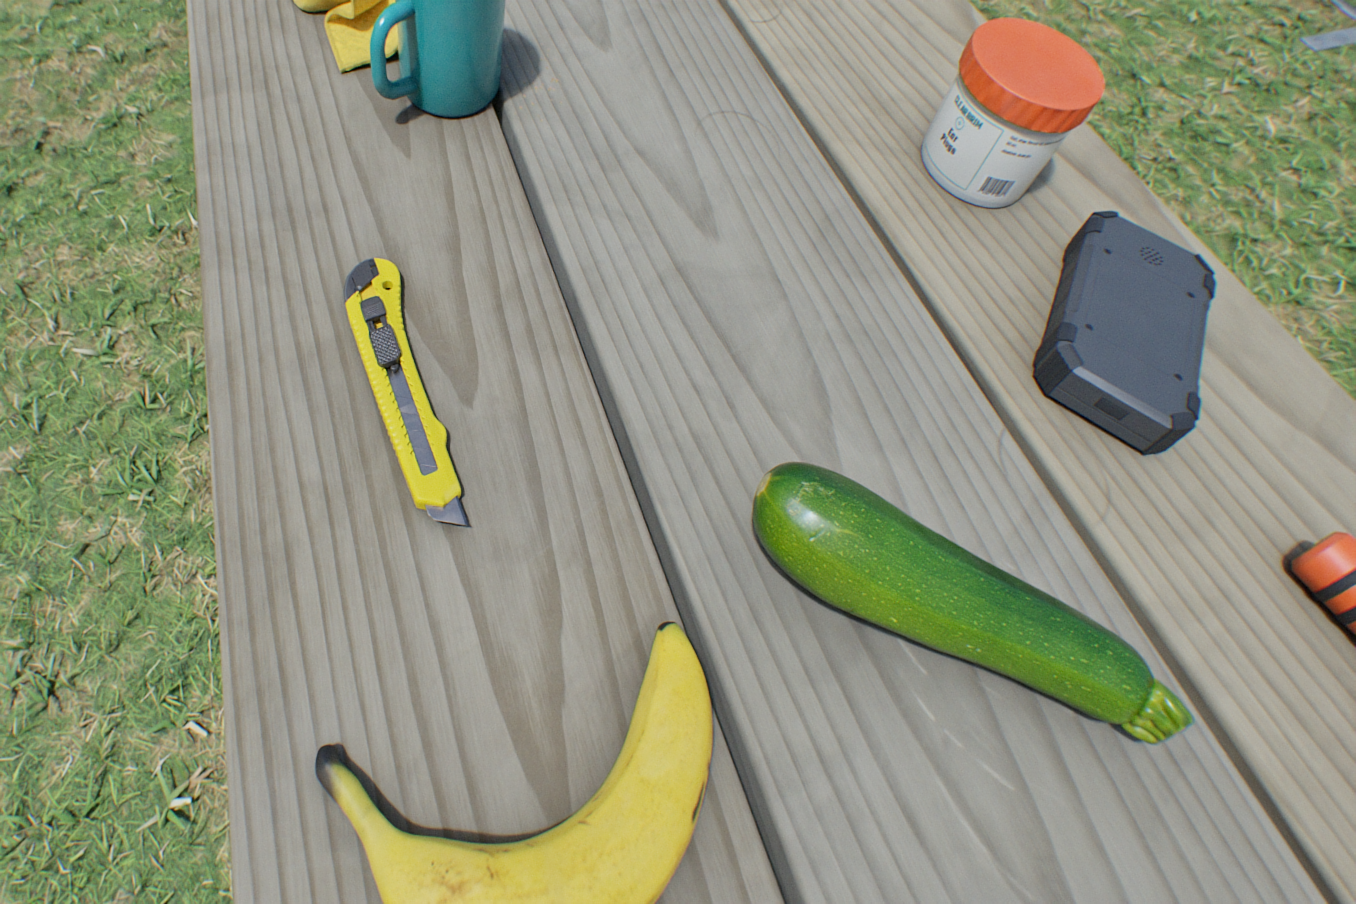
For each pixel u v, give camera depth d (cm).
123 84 171.8
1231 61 196.7
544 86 57.4
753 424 42.4
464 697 34.1
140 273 143.3
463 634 35.6
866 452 41.8
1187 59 196.3
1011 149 48.9
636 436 41.7
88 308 138.4
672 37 61.5
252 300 45.4
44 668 105.5
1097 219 48.4
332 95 55.7
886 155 55.0
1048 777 33.5
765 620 36.6
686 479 40.4
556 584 37.1
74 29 181.6
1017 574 38.4
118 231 147.2
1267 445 43.2
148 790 98.3
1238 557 39.5
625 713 34.1
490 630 35.7
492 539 38.1
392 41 58.3
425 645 35.2
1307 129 183.0
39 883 92.5
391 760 32.6
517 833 31.4
